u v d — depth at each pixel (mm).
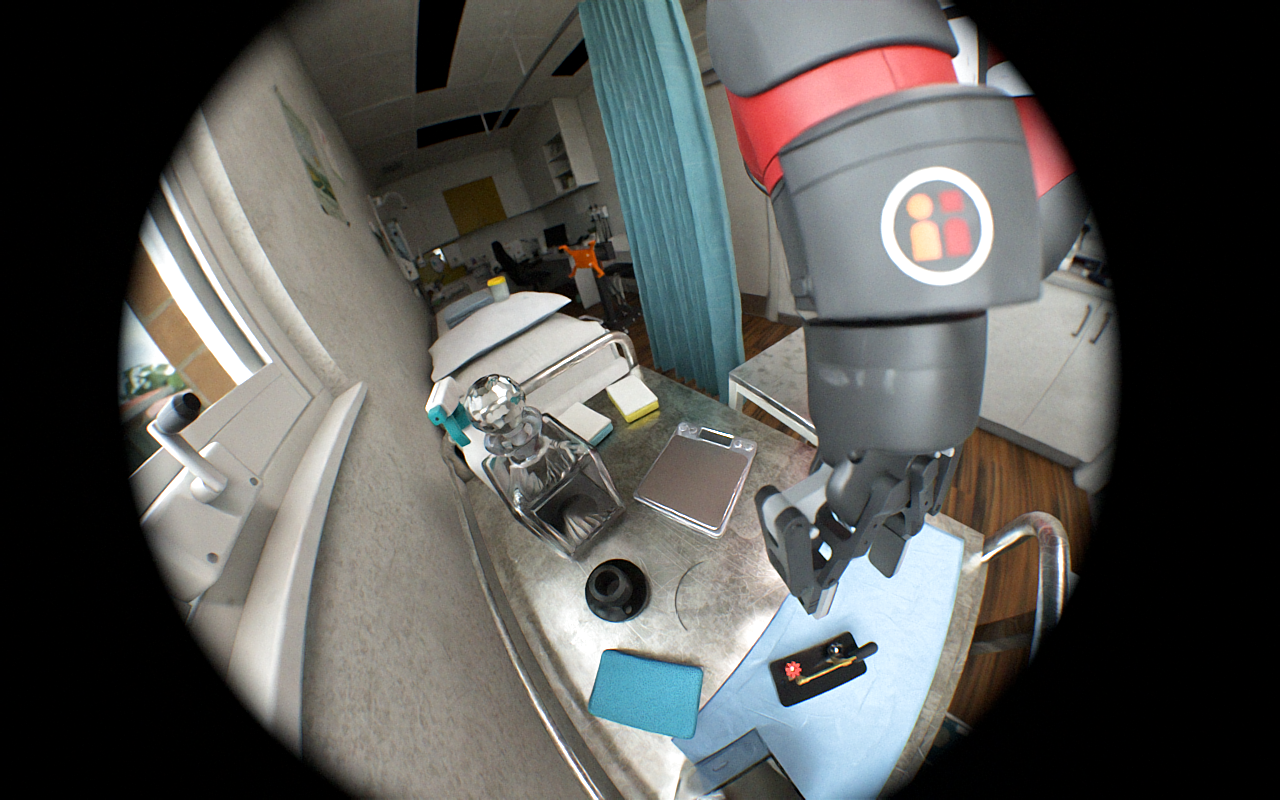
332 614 105
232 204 145
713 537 274
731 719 130
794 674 132
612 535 312
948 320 50
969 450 789
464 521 304
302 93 425
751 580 228
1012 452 653
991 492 608
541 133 2585
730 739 116
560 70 1606
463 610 255
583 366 867
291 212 292
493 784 81
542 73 1592
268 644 50
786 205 78
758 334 2090
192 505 55
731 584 231
